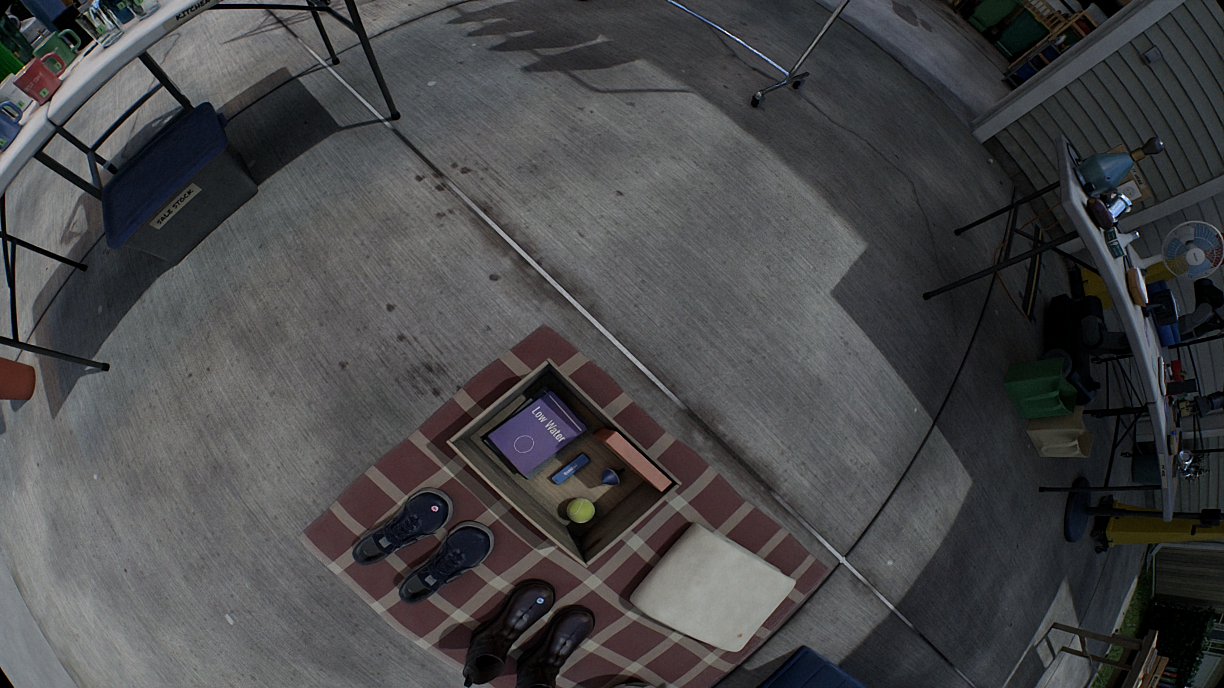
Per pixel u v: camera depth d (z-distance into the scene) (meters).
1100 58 0.730
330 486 0.801
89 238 0.717
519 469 0.841
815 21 1.764
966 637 0.987
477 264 1.002
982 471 1.168
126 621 0.462
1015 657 1.002
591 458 0.920
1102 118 0.974
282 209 0.929
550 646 0.734
